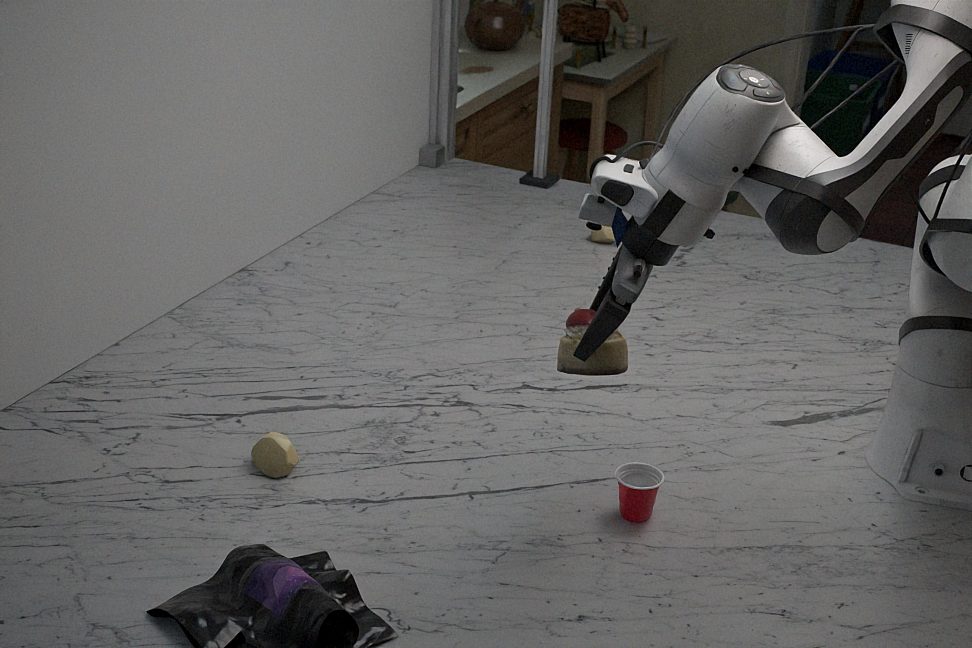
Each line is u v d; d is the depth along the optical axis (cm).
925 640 142.6
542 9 472.3
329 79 232.6
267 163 220.8
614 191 138.9
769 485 168.8
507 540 155.5
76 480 162.5
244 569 143.4
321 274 220.5
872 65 629.8
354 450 171.7
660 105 467.4
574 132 443.5
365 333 201.8
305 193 233.7
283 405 181.2
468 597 145.6
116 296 192.9
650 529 158.8
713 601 146.9
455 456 171.5
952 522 163.1
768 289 223.4
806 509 164.2
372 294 214.4
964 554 157.2
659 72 452.3
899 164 135.5
